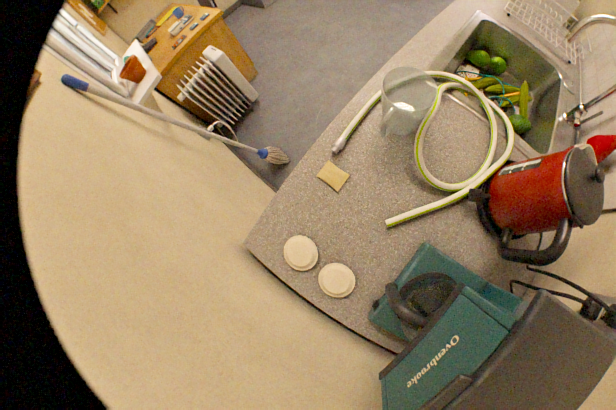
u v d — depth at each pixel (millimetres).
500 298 262
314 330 300
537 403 54
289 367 182
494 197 345
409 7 1715
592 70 408
